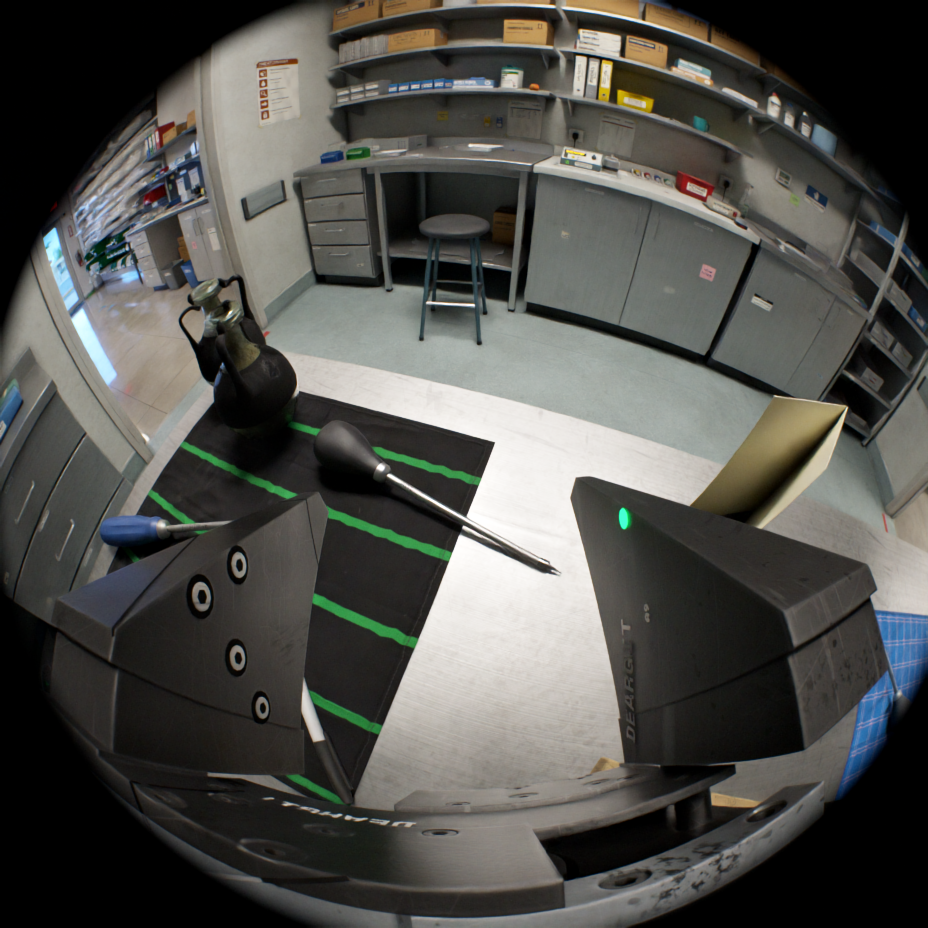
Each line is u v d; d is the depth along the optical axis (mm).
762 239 1121
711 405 1707
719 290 1466
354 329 1945
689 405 1692
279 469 293
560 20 800
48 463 459
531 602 240
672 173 1502
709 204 1269
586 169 1327
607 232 1484
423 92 1287
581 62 945
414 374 1721
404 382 359
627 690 71
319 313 2063
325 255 2045
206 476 284
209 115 754
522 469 304
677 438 1555
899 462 1216
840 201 929
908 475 1097
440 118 1623
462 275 2350
